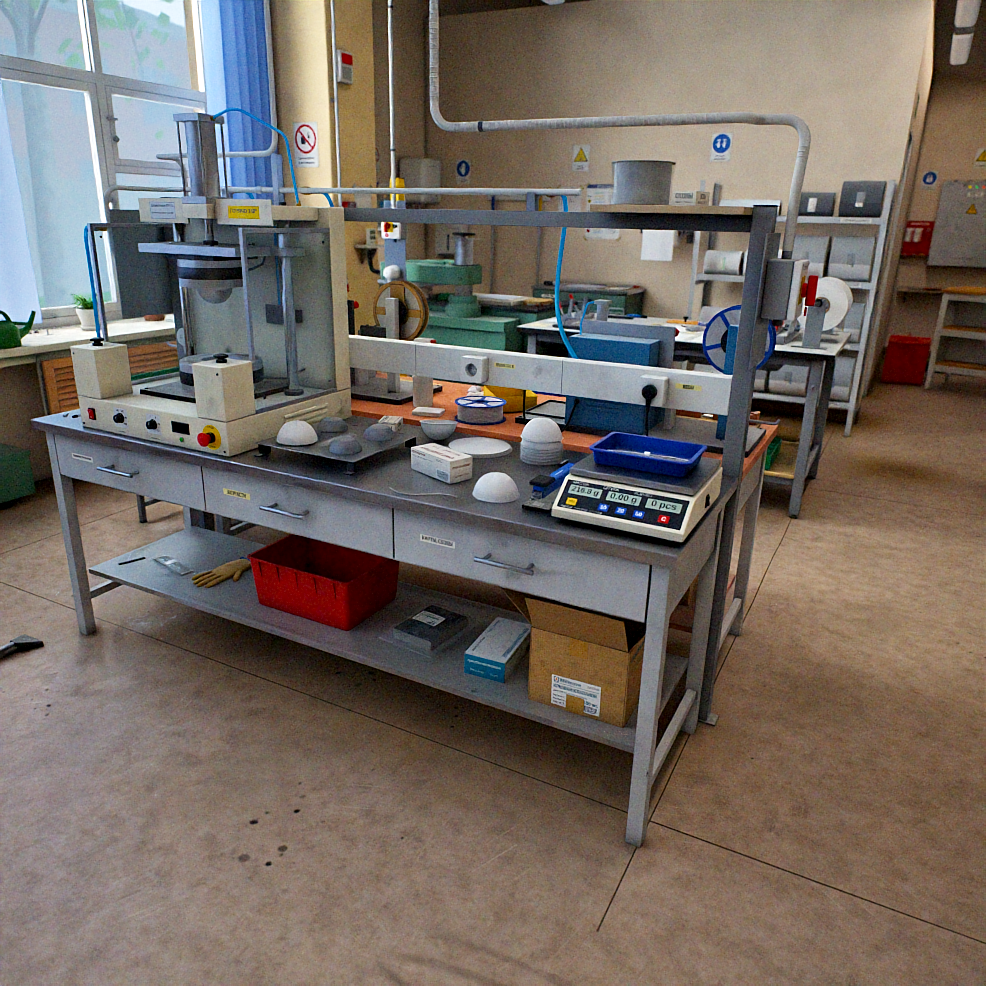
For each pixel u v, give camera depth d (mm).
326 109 4967
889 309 8859
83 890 1728
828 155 5544
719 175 5913
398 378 2892
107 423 2366
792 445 4457
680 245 6189
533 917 1687
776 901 1740
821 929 1674
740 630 2857
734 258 5720
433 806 1997
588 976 1558
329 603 2334
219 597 2537
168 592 2562
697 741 2270
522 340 4854
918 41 5125
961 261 8336
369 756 2176
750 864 1839
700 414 2656
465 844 1879
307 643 2297
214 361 2159
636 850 1872
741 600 2798
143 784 2051
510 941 1630
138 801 1992
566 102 6291
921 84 5871
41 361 3895
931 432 5736
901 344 7335
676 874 1806
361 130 5269
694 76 5803
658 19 5809
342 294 2465
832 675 2617
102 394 2350
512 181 6689
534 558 1788
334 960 1580
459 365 2404
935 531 3874
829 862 1850
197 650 2681
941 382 7589
